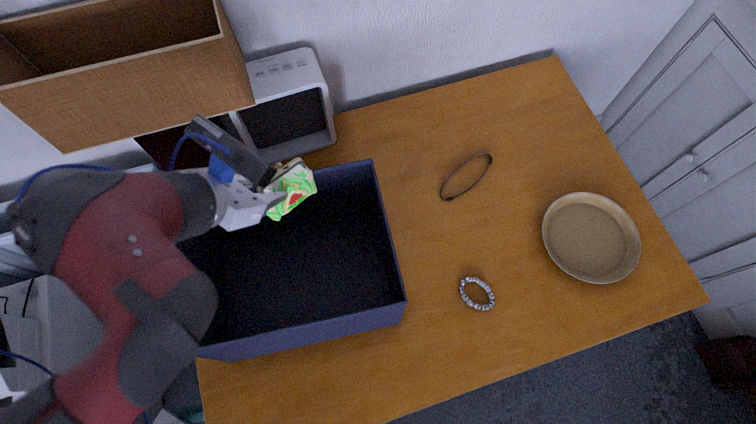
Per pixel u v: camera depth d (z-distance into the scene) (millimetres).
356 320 794
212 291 376
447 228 1076
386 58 1125
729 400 1597
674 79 1492
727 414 1578
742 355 1485
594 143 1176
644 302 1006
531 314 993
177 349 342
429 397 923
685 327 1700
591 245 1053
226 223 528
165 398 1590
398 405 917
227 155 504
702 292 1016
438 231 1073
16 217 353
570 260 1038
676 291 1016
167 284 350
